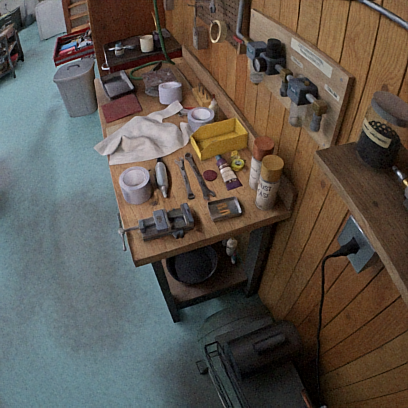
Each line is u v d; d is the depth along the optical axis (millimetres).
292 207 1085
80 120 2799
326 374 1164
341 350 998
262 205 1078
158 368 1584
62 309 1760
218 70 1349
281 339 993
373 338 785
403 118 383
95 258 1973
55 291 1827
